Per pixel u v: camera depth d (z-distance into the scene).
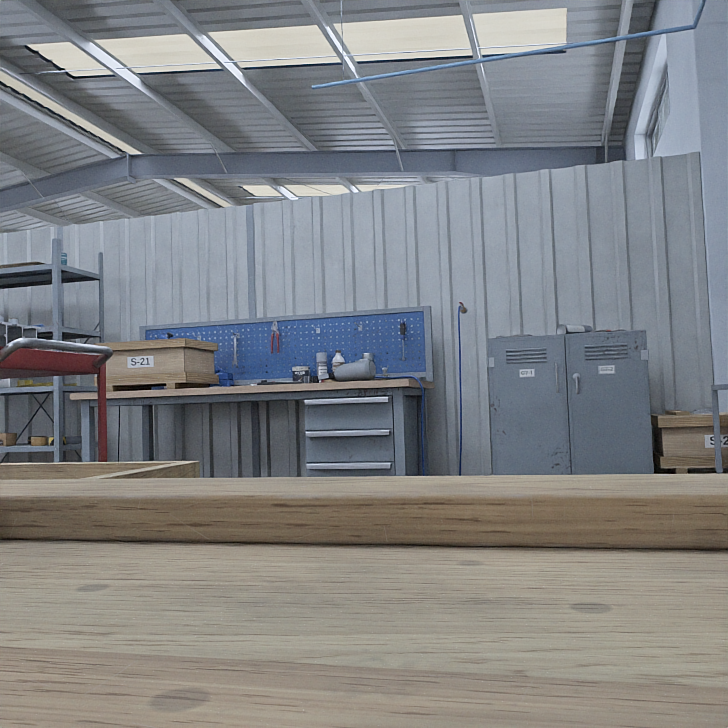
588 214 4.040
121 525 0.307
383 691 0.138
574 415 3.501
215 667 0.154
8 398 5.055
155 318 4.763
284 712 0.130
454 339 4.220
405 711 0.129
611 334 3.470
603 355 3.477
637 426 3.421
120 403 3.886
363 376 3.557
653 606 0.187
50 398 4.940
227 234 4.631
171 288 4.744
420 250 4.301
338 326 4.249
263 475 4.489
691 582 0.210
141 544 0.299
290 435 4.453
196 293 4.693
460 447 3.846
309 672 0.149
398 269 4.332
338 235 4.445
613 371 3.461
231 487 0.323
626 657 0.151
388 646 0.163
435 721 0.124
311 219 4.498
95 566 0.259
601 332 3.486
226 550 0.281
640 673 0.143
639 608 0.186
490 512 0.269
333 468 3.509
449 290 4.224
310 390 3.586
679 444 3.376
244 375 4.398
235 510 0.295
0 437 4.457
